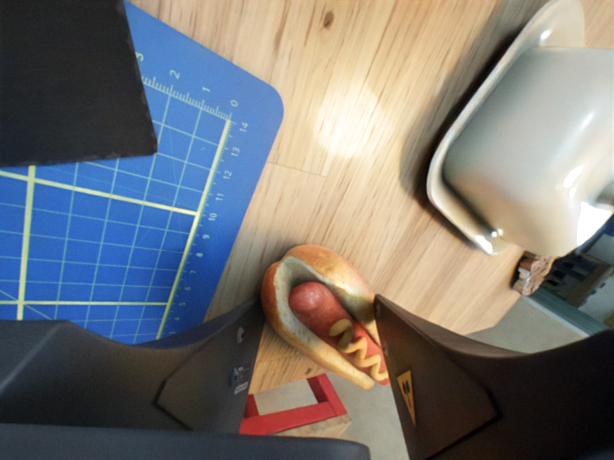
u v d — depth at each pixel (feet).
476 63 0.450
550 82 0.410
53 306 0.329
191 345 0.222
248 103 0.311
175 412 0.195
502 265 1.038
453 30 0.397
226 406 0.296
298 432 1.395
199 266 0.396
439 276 0.824
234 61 0.291
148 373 0.169
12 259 0.284
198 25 0.262
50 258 0.300
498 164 0.432
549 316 4.954
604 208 0.551
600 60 0.375
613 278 10.656
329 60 0.337
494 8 0.410
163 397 0.180
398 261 0.666
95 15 0.220
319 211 0.460
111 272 0.340
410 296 0.803
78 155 0.261
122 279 0.352
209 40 0.272
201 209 0.352
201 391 0.235
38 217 0.276
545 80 0.416
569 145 0.381
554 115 0.394
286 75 0.323
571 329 4.694
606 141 0.380
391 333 0.363
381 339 0.417
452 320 1.107
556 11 0.405
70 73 0.230
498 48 0.455
